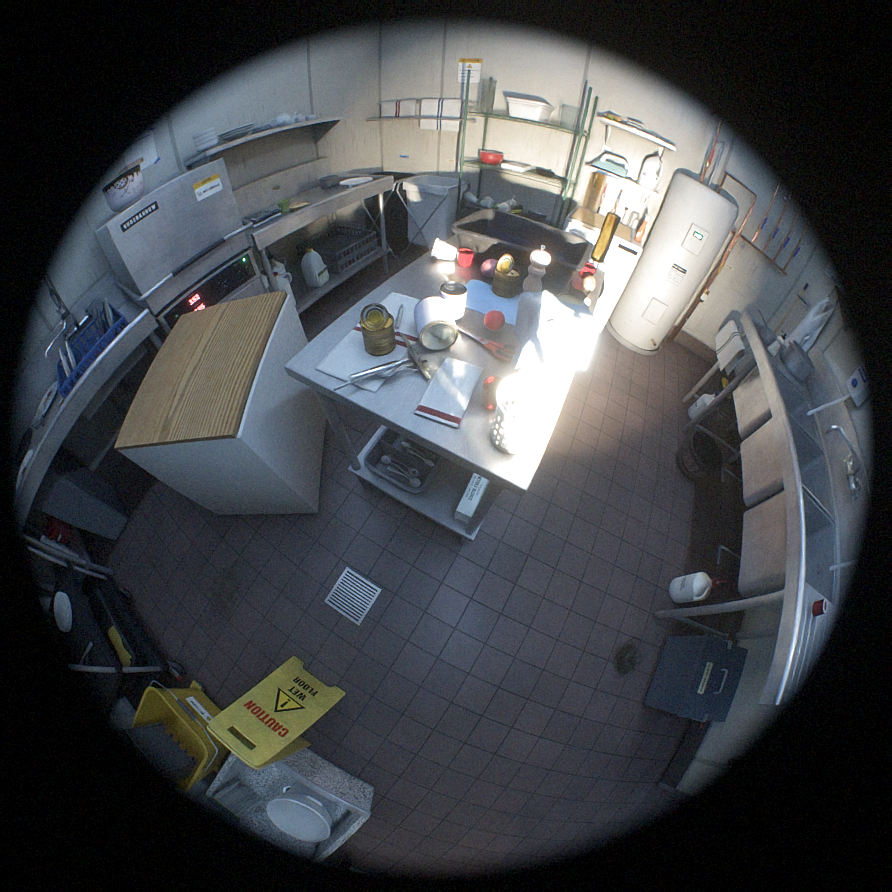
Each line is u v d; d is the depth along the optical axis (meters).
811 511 0.638
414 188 2.039
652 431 1.792
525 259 0.936
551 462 1.641
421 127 1.744
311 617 1.189
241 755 0.441
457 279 0.963
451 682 1.083
